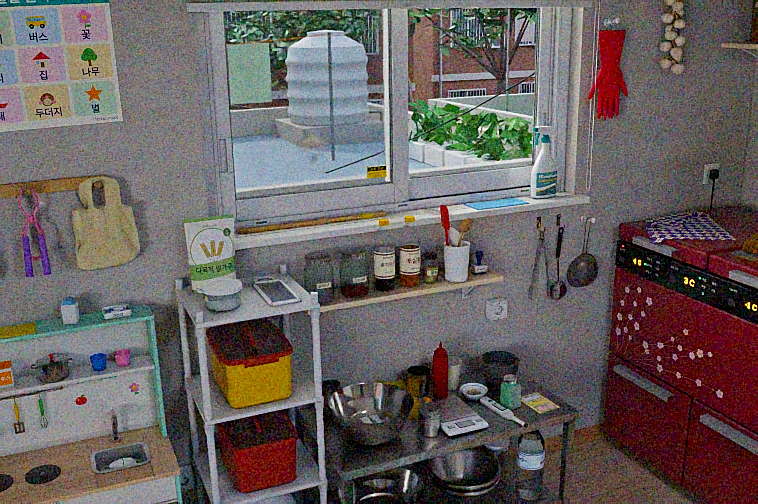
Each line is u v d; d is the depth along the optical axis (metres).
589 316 3.171
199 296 2.338
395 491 2.763
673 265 2.791
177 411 2.539
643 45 2.937
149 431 2.455
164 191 2.342
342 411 2.577
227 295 2.231
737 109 3.222
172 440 2.558
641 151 3.064
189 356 2.472
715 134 3.206
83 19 2.127
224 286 2.231
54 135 2.175
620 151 3.020
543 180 2.895
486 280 2.727
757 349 2.489
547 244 2.988
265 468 2.360
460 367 2.807
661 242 2.832
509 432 2.551
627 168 3.056
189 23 2.248
